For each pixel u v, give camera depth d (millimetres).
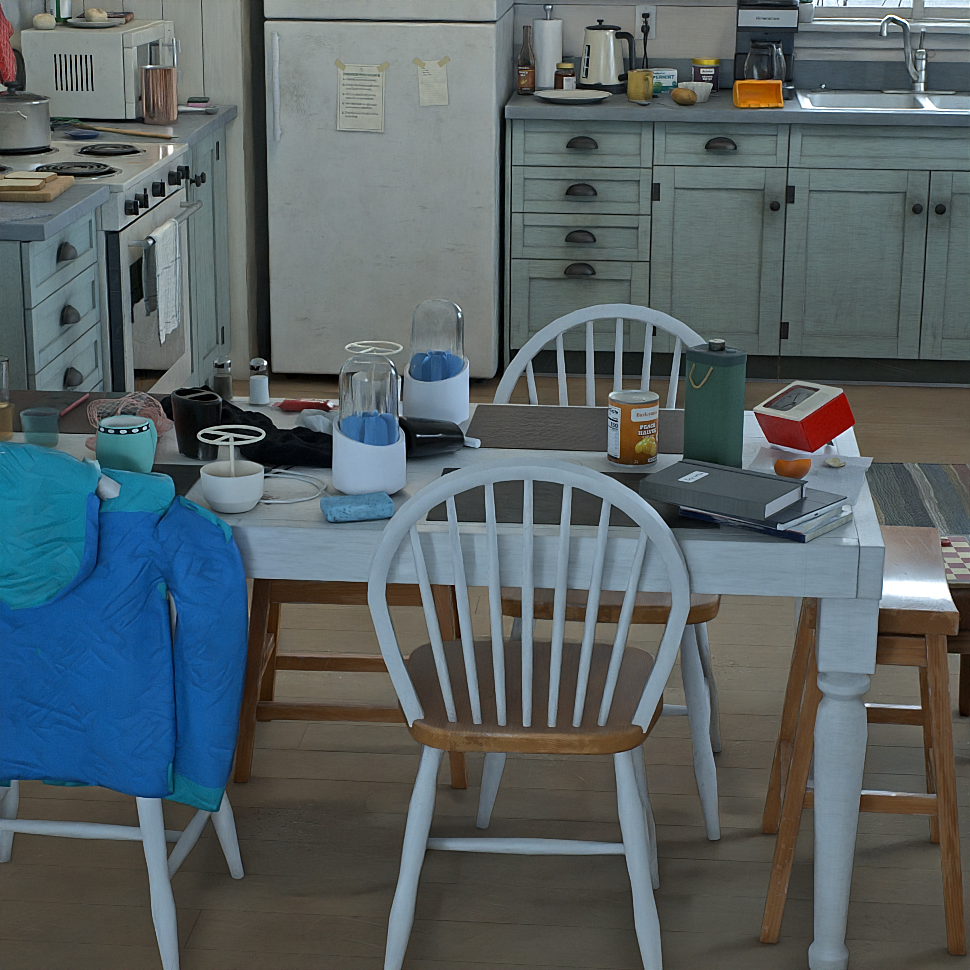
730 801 4283
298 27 7095
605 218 7340
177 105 6766
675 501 3431
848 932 3778
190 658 3379
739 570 3399
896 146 7200
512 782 4361
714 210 7309
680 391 7381
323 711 4328
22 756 3497
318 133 7184
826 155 7227
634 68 7527
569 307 7441
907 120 7132
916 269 7297
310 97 7154
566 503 3284
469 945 3726
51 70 6750
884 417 7073
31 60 6750
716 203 7302
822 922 3599
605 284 7409
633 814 3500
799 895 3908
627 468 3769
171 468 3746
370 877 3965
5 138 6103
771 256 7327
